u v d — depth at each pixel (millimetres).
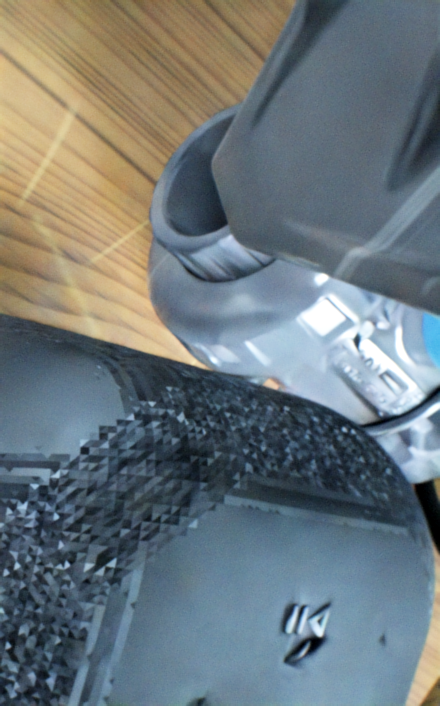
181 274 304
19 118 304
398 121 122
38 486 186
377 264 123
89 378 199
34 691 183
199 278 309
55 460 187
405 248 122
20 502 186
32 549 183
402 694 218
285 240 141
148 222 330
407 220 121
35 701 183
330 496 201
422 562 215
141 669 183
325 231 134
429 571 218
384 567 207
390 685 214
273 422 204
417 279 115
